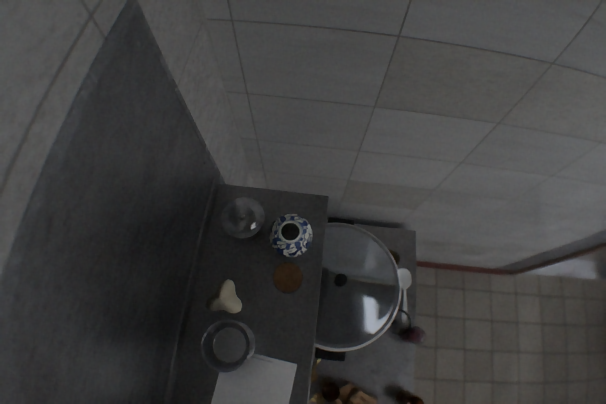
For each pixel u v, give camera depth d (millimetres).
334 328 983
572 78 552
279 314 657
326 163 1008
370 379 1184
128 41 347
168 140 488
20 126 223
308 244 662
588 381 1885
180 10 461
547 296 2114
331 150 931
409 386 1174
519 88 606
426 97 677
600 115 625
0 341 213
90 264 332
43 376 263
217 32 580
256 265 693
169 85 466
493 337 2018
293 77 672
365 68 624
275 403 594
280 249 652
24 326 241
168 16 429
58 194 275
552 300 2103
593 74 530
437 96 669
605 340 1985
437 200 1169
